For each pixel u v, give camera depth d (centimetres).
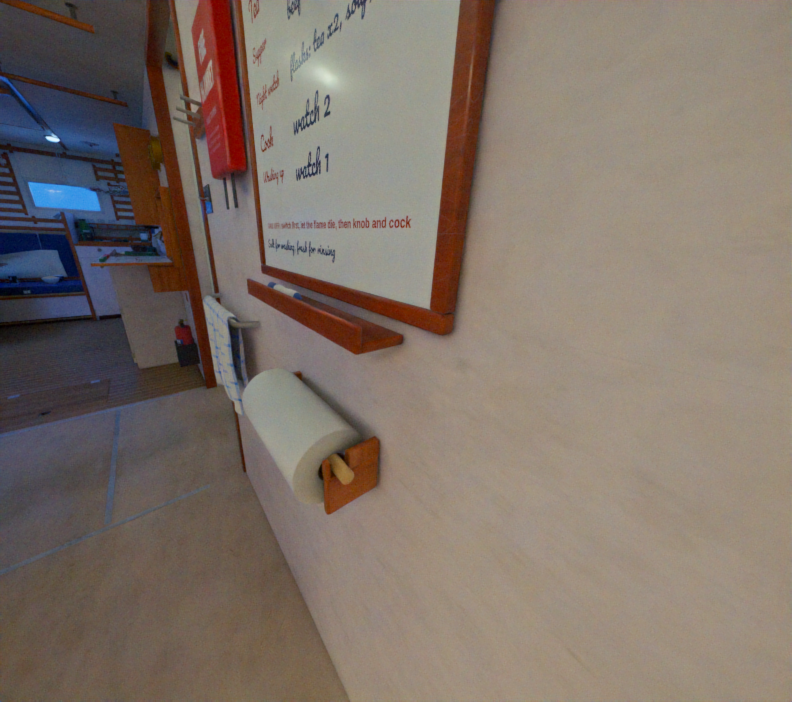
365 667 62.1
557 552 22.8
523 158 19.5
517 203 20.3
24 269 358.3
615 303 17.1
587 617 21.8
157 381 232.5
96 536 113.7
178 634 87.1
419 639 42.0
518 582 26.3
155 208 228.6
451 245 23.0
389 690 54.1
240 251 79.7
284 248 51.1
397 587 44.4
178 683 77.7
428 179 24.2
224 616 91.7
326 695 76.8
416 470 35.2
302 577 92.8
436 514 33.7
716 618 16.1
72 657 81.5
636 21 14.4
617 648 20.5
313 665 82.1
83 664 80.3
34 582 98.2
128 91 202.5
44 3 125.6
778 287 12.5
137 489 135.1
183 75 92.0
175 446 163.2
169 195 180.9
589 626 21.8
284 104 41.4
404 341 32.6
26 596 94.4
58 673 78.5
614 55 15.2
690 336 14.9
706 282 14.1
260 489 124.3
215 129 61.6
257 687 77.6
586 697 23.1
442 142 22.5
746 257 13.0
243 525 120.6
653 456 17.0
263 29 42.3
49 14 122.8
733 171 12.9
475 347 25.3
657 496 17.2
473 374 26.0
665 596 17.8
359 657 63.9
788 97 11.5
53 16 123.5
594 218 17.1
